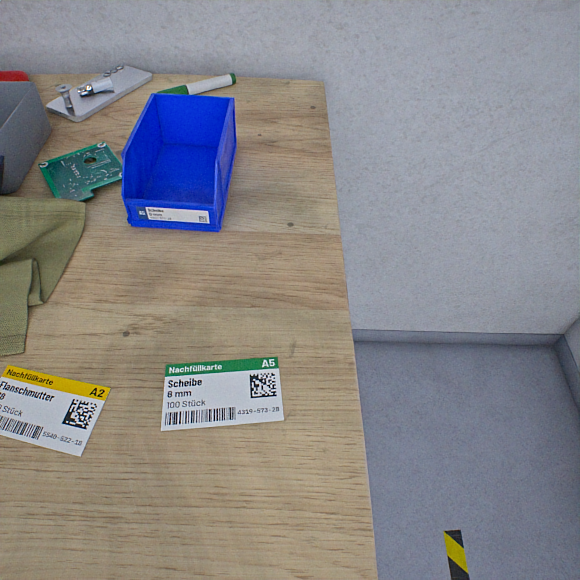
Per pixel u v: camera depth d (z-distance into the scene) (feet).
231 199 1.706
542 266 3.801
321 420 1.158
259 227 1.615
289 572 0.929
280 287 1.438
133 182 1.547
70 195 1.623
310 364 1.262
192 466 1.064
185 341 1.286
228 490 1.034
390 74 2.446
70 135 1.924
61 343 1.256
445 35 2.259
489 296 4.156
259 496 1.029
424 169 2.974
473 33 2.243
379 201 3.200
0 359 1.208
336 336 1.329
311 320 1.361
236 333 1.314
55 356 1.228
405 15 2.182
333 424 1.153
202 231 1.583
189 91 2.156
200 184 1.732
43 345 1.248
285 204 1.707
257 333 1.319
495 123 2.685
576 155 2.856
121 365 1.225
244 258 1.512
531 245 3.584
